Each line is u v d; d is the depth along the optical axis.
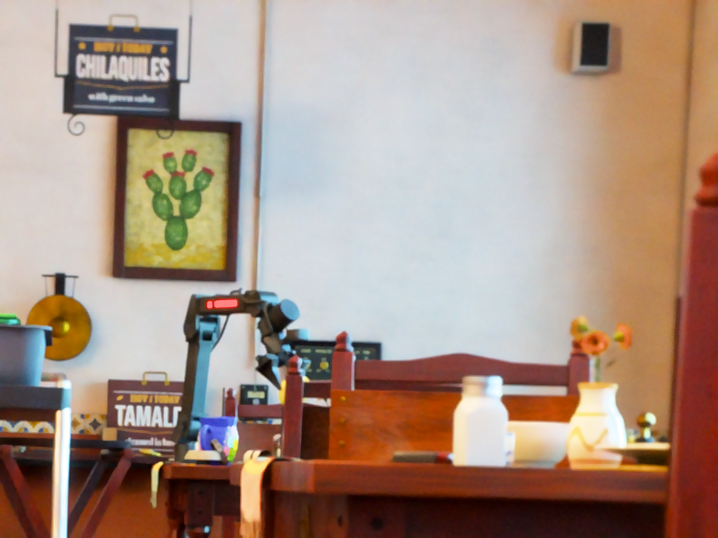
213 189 8.644
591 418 2.274
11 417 3.475
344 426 3.115
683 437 1.416
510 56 8.734
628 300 8.777
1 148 8.611
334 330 8.704
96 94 7.401
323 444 3.898
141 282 8.653
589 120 8.758
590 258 8.765
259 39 8.670
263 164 8.658
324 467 1.815
